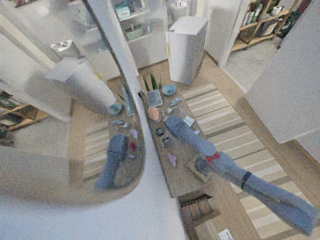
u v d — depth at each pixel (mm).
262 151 1418
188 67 1829
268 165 1339
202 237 737
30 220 74
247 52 2313
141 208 247
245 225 1137
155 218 314
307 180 1220
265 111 1502
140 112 757
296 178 1243
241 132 1572
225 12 1702
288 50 1095
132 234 180
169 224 453
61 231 88
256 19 2012
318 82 943
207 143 469
